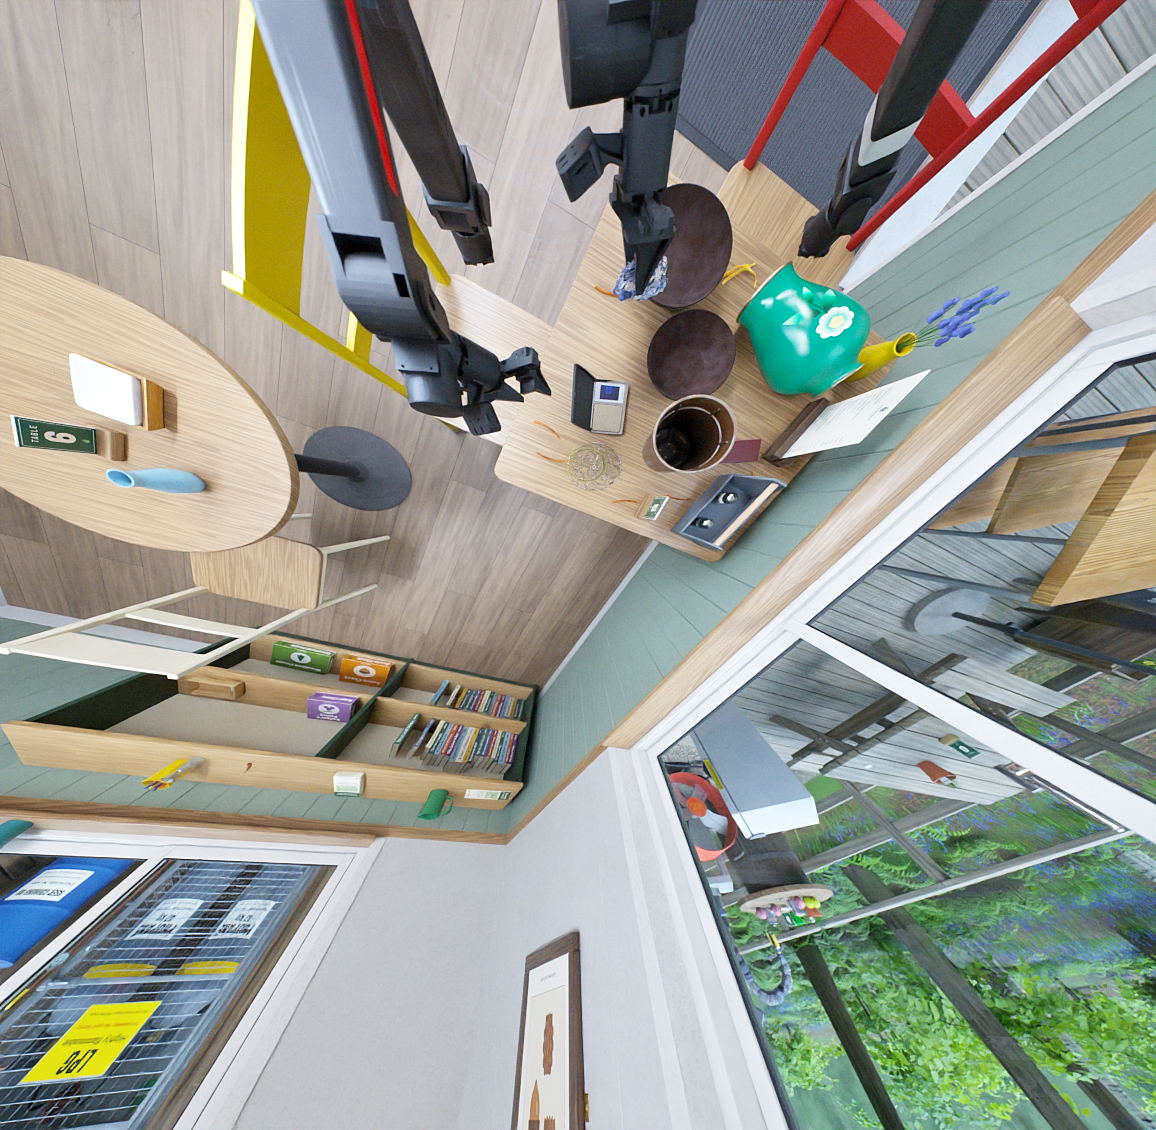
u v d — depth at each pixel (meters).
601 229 0.474
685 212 0.455
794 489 0.746
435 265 0.629
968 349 0.520
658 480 0.687
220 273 0.932
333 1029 0.759
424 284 0.242
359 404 1.135
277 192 0.391
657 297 0.520
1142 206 0.399
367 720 1.520
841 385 0.612
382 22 0.212
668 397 0.561
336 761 1.119
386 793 1.239
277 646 1.570
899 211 0.963
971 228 0.651
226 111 0.782
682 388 0.594
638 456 0.657
